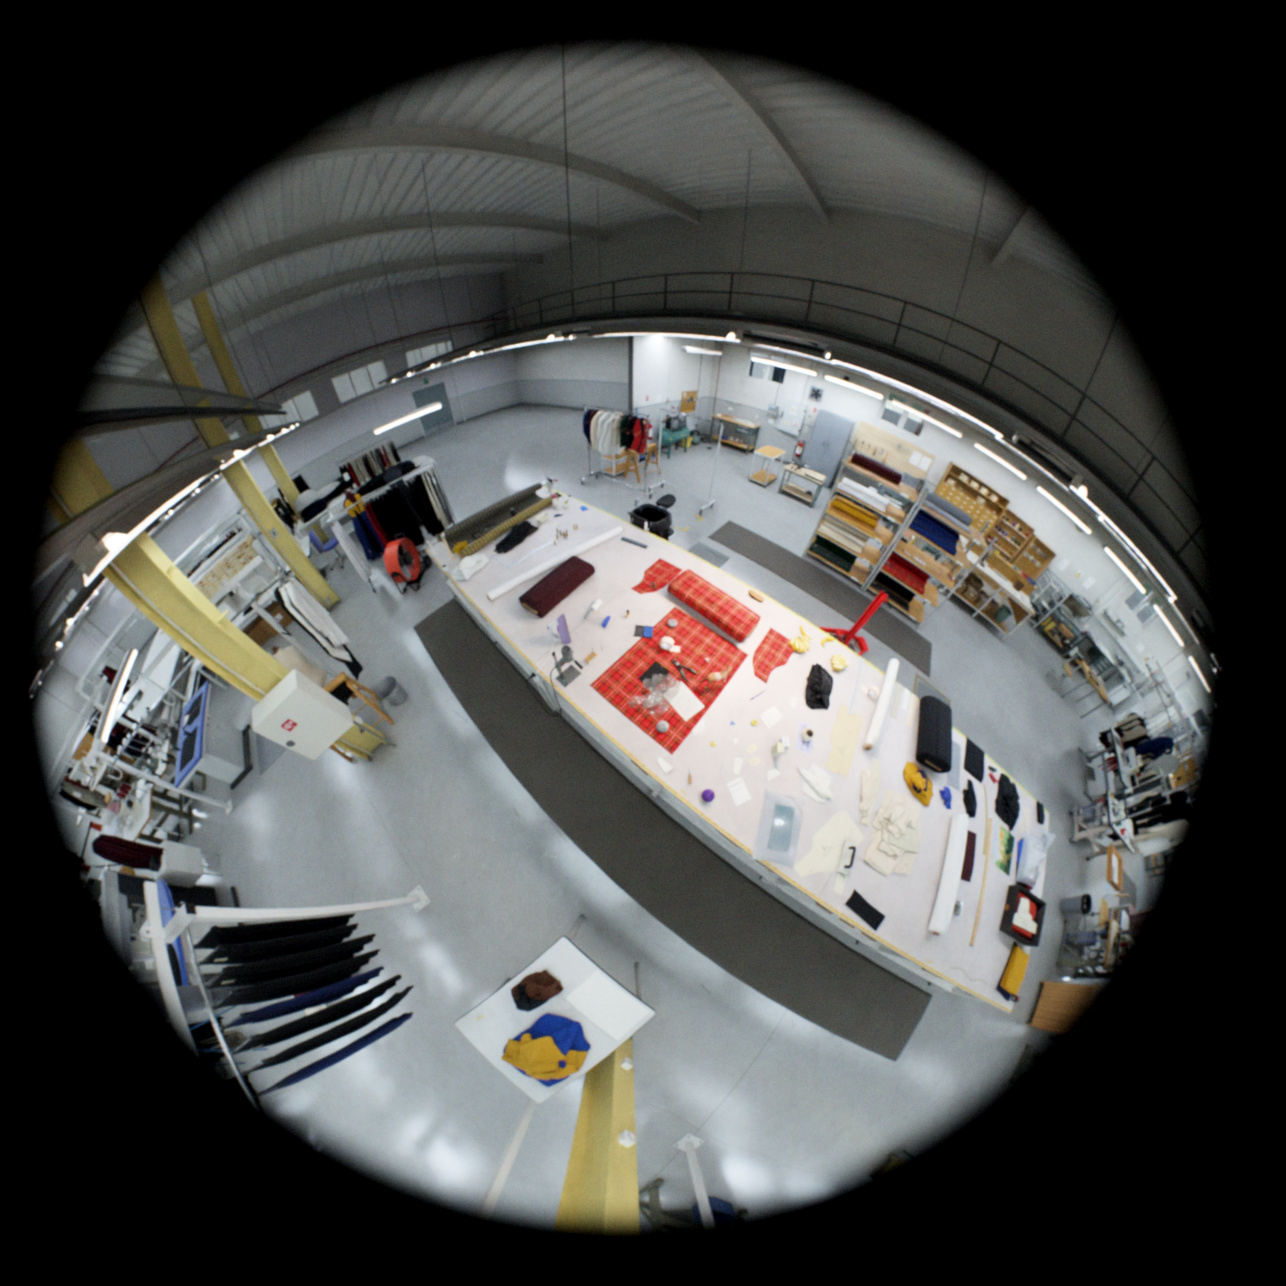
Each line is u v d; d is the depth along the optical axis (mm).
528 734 2693
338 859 1758
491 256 5028
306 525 4333
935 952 722
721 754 1716
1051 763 1775
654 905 1809
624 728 1835
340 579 4257
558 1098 719
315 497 4388
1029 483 2581
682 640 2239
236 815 1675
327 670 2551
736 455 7078
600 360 8276
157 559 474
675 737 1792
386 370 7161
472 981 1335
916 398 3604
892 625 3467
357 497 3768
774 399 5942
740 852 1808
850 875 1184
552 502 3354
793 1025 1038
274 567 3306
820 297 3463
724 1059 934
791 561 4245
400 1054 735
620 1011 904
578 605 2463
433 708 2827
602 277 5806
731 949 1543
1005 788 1206
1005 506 3164
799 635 2259
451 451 8092
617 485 5699
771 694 1951
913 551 3166
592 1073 800
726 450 7294
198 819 1417
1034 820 969
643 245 4470
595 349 8042
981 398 717
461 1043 951
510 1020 827
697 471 6220
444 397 9611
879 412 4440
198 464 551
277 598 1602
